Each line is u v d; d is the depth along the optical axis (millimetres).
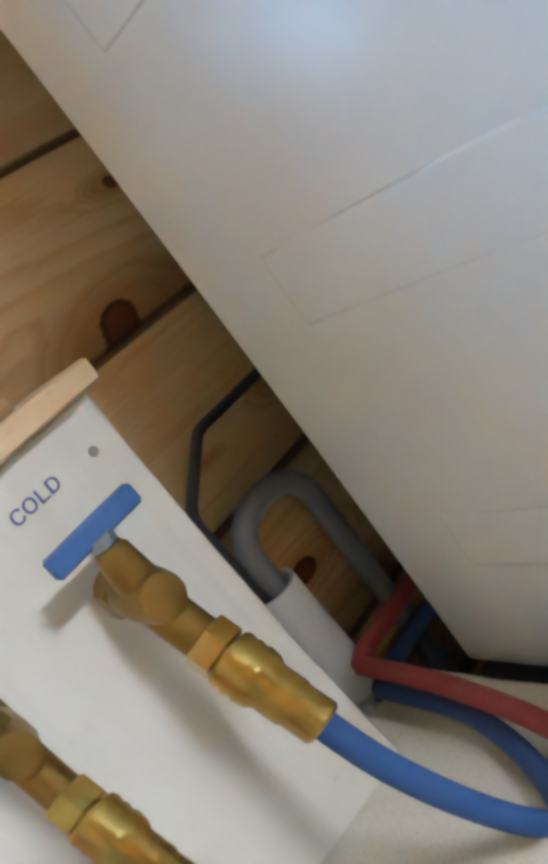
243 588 419
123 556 313
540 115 225
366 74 259
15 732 262
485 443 363
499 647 492
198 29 289
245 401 593
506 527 395
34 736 266
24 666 331
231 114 316
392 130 271
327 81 272
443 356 341
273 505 609
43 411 348
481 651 513
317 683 441
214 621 320
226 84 304
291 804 413
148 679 371
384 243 314
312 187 319
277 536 599
